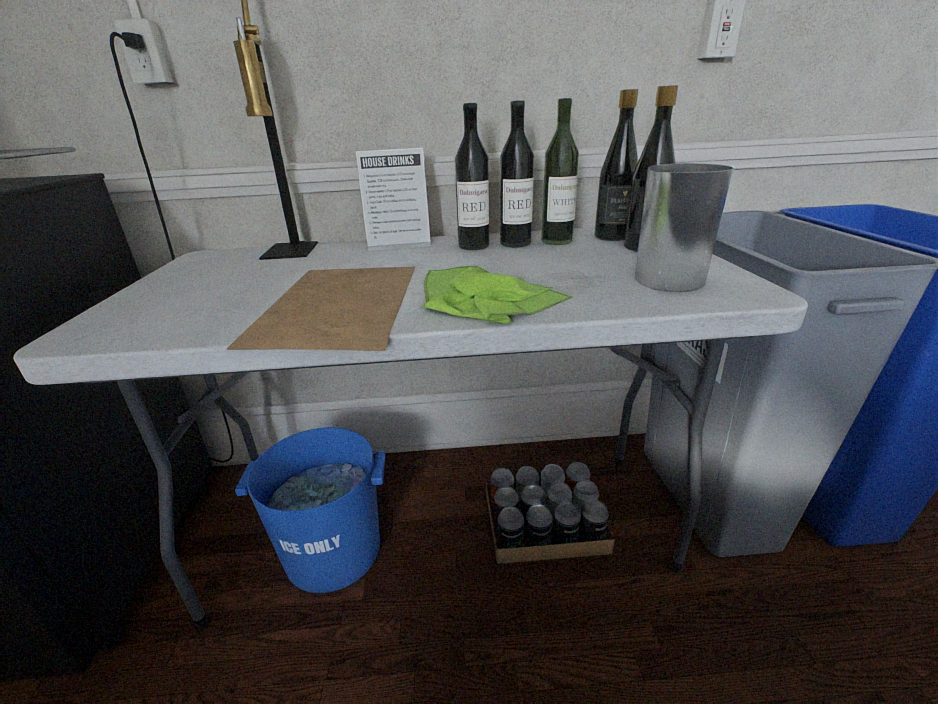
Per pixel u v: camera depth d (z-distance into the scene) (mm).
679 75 1106
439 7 1014
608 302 741
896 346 936
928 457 1015
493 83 1089
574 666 942
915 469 1032
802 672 914
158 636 1035
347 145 1130
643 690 898
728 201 1256
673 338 698
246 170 1129
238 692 926
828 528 1161
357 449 1204
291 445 1190
